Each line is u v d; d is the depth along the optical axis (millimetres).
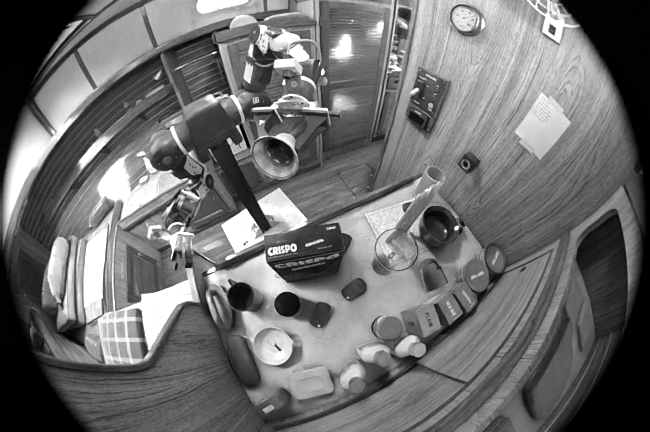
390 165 929
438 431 104
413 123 658
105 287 645
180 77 933
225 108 434
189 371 243
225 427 195
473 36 247
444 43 341
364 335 457
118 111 747
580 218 180
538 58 128
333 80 1258
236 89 942
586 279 153
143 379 130
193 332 342
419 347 310
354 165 1954
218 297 472
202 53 996
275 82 1015
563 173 210
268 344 441
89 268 647
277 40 284
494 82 290
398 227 494
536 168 290
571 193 199
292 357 428
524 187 347
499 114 331
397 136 781
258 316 485
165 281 1317
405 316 452
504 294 349
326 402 357
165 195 1078
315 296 517
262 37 303
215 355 365
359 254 580
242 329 463
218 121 429
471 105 400
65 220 604
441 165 631
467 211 596
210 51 1030
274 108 289
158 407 112
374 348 363
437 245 538
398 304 497
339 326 473
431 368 297
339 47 1018
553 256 240
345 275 547
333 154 2003
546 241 306
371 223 629
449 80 411
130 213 979
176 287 531
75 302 448
